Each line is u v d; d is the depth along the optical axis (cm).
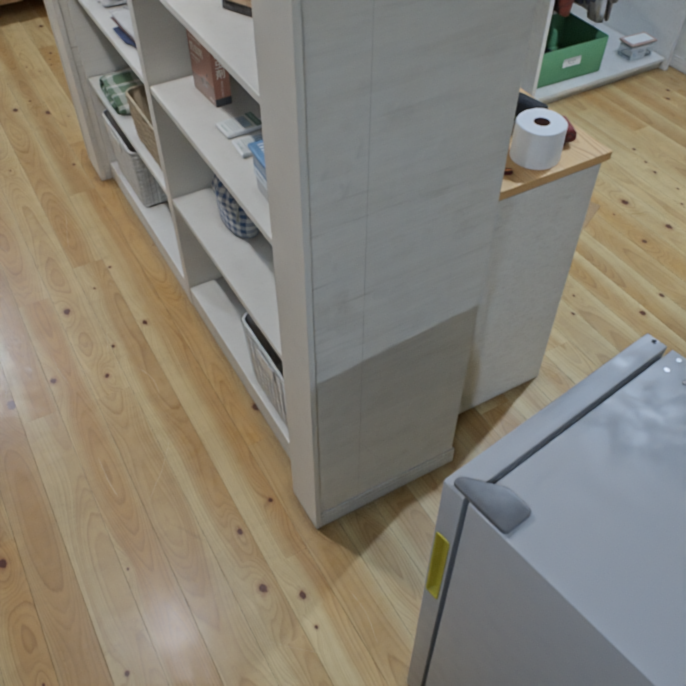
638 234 281.6
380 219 133.5
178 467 211.4
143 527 198.6
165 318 251.5
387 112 118.2
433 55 115.4
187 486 207.2
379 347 159.2
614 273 266.8
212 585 187.7
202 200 222.9
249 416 223.6
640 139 325.7
